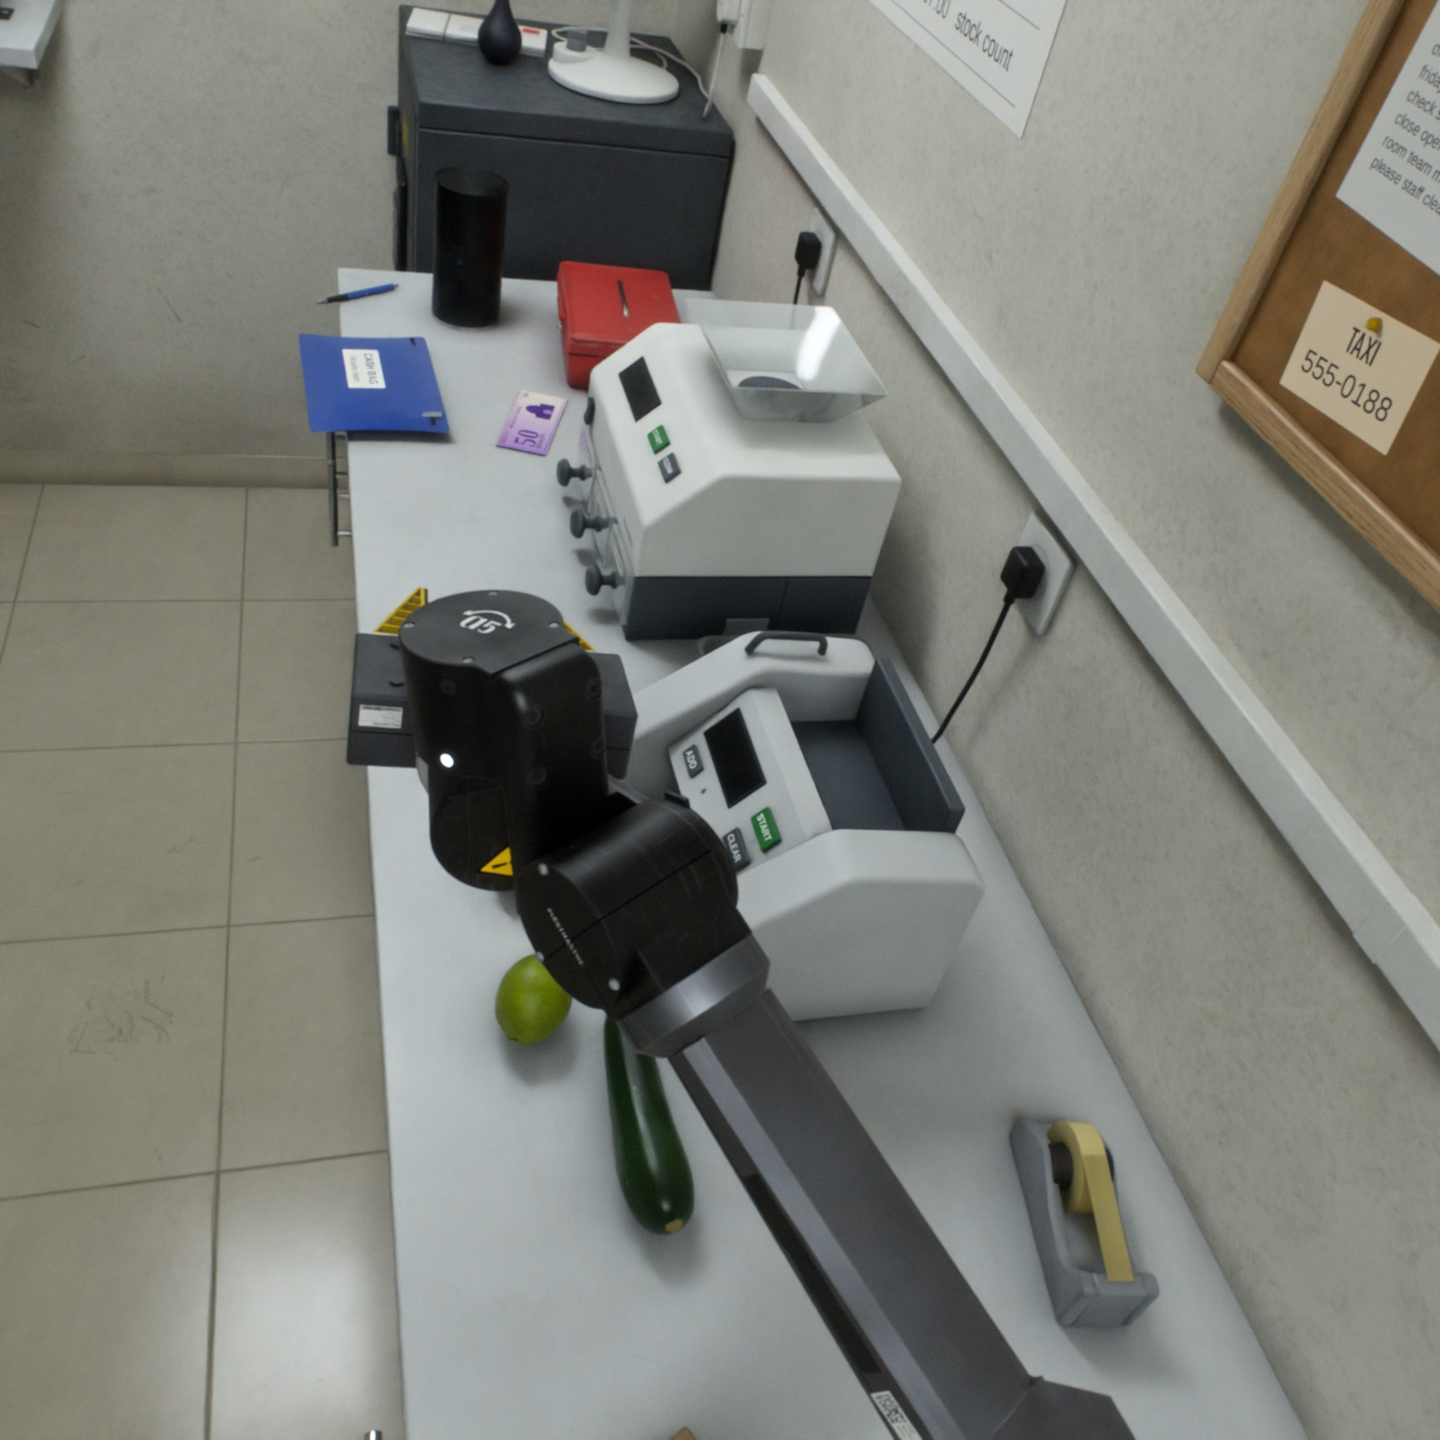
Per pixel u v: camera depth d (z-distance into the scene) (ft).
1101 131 3.508
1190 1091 3.275
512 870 1.513
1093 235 3.560
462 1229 2.876
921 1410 1.286
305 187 7.735
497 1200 2.939
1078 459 3.667
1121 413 3.463
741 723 3.537
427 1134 3.029
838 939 3.186
